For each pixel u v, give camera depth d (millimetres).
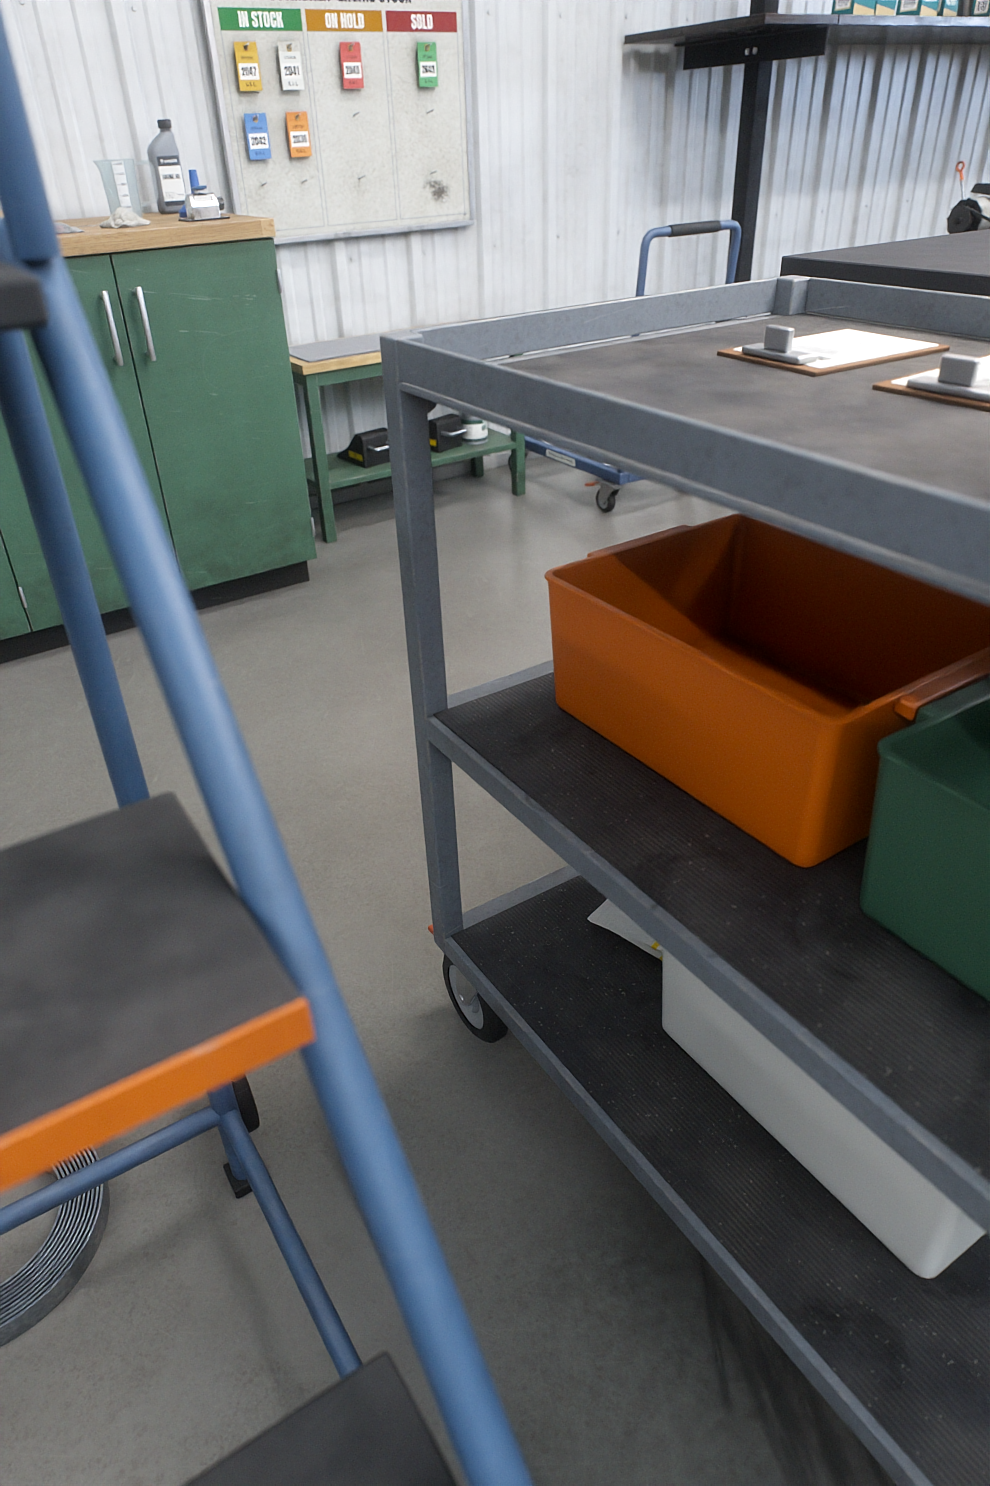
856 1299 808
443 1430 913
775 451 506
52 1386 957
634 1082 1002
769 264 3791
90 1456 905
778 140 3553
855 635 989
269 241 2179
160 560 444
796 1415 913
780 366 817
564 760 939
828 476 482
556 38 2962
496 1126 1194
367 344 2848
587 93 3094
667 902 763
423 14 2691
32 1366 974
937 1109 594
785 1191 893
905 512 451
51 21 2287
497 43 2870
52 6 2279
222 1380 957
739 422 678
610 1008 1088
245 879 438
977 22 3025
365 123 2736
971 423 655
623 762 932
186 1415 931
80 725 2063
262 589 2620
